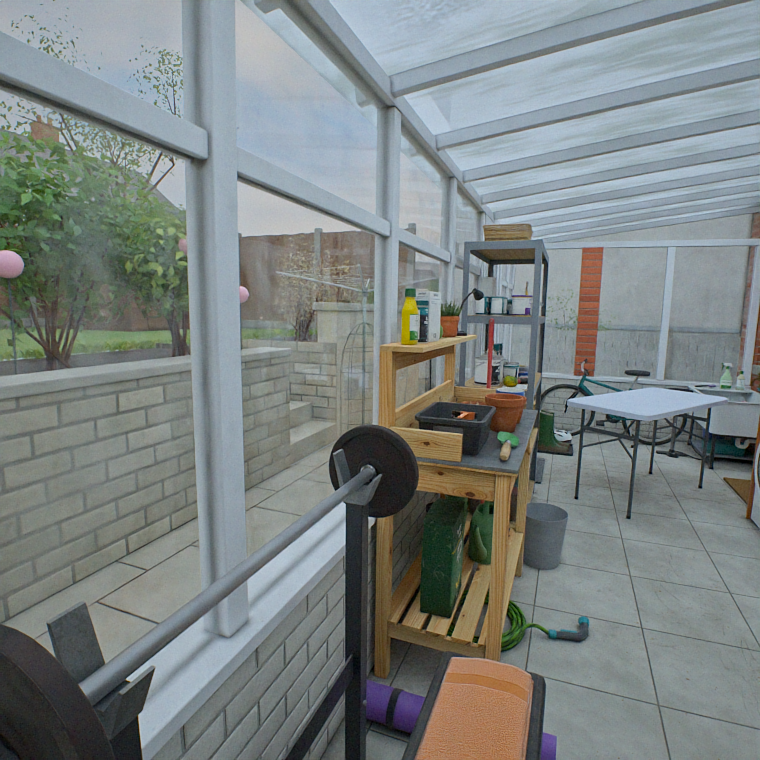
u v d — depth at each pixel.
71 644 0.469
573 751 1.439
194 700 0.849
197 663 0.928
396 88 1.614
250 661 1.033
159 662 0.927
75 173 2.698
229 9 0.870
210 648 0.971
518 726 0.995
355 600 1.057
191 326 0.930
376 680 1.725
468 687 1.100
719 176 3.250
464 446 1.588
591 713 1.582
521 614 2.072
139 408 2.580
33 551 2.079
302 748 0.871
